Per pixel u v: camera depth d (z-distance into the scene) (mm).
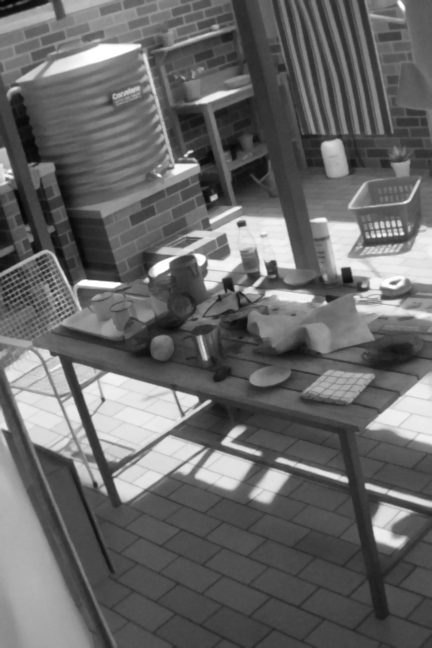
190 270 3126
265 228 6305
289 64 3455
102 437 4037
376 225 5736
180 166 6251
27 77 5683
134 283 5900
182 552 3098
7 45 5975
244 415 3912
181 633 2698
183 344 2669
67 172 5796
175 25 6983
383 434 3489
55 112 5626
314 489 3263
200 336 2644
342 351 2563
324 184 6998
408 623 2491
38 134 5808
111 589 2988
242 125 7627
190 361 2754
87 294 5932
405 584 2655
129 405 4272
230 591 2838
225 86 7252
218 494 3389
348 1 3112
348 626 2548
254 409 2523
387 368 2402
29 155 6233
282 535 3053
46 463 1043
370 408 2232
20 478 963
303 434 3644
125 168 5782
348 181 6918
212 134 6806
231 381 2561
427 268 4928
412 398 3685
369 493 2878
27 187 5281
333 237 5783
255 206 6881
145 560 3103
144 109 5837
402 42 6354
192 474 3567
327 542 2953
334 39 3240
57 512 816
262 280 3242
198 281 3149
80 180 5789
